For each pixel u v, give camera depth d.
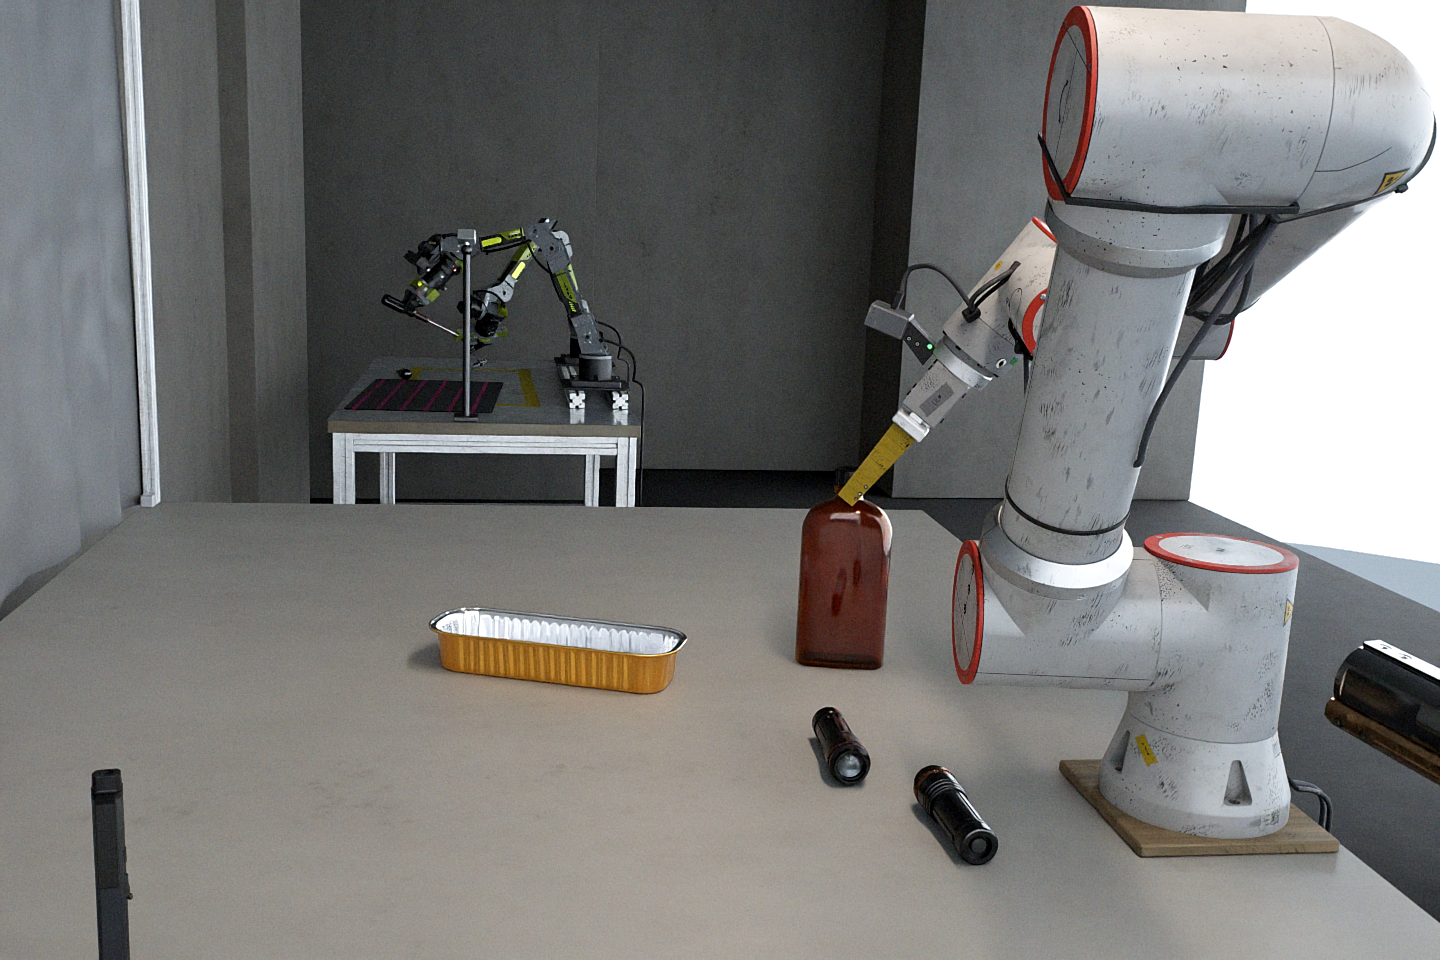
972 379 1.344
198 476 3.194
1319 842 1.071
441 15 5.496
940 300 6.160
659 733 1.254
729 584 1.753
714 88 6.422
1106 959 0.906
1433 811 3.167
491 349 5.794
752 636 1.546
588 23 5.589
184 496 3.054
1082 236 0.864
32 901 0.923
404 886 0.961
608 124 6.380
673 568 1.817
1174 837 1.066
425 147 5.588
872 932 0.927
